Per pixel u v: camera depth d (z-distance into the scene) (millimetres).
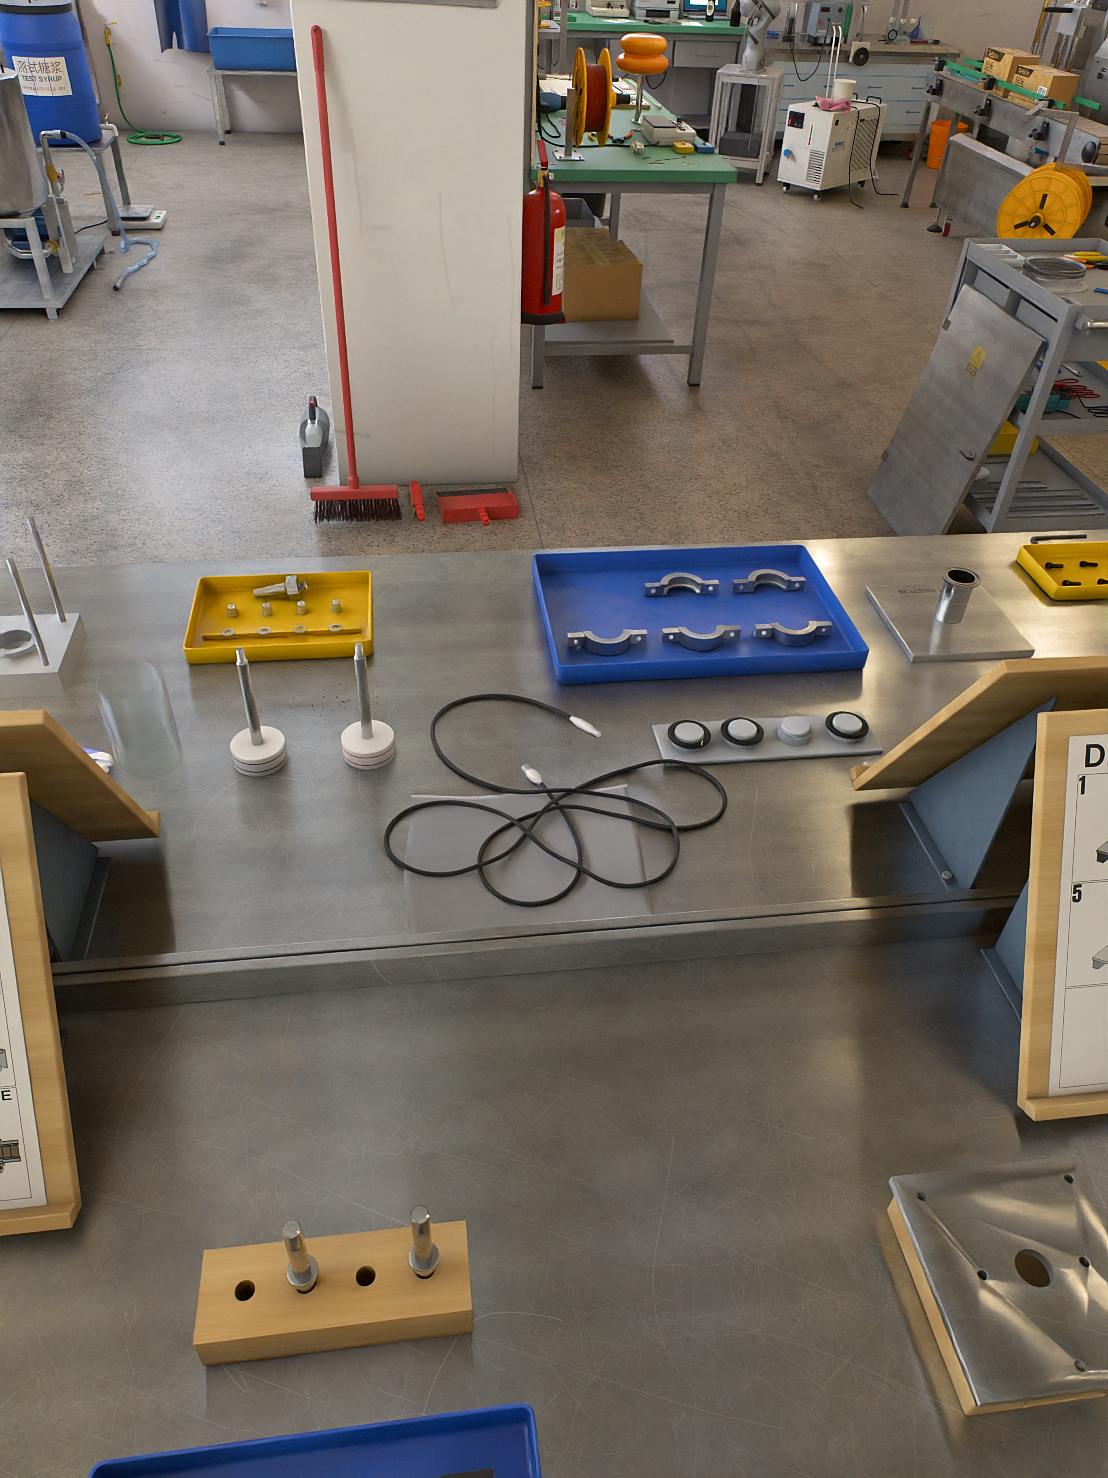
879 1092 871
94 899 993
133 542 3157
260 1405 680
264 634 1326
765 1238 774
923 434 3275
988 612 1426
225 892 1011
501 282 3116
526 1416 666
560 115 4419
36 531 1209
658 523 3368
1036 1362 677
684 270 5485
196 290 4956
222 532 3222
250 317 4699
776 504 3498
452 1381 694
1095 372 3251
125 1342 705
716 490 3561
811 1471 663
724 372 4396
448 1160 812
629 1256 761
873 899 981
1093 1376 672
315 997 923
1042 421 2883
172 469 3534
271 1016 906
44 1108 740
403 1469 653
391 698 1252
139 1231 762
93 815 963
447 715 1232
